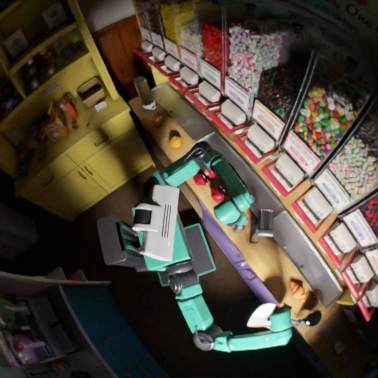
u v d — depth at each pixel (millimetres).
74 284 1194
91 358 799
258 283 1092
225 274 1692
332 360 604
